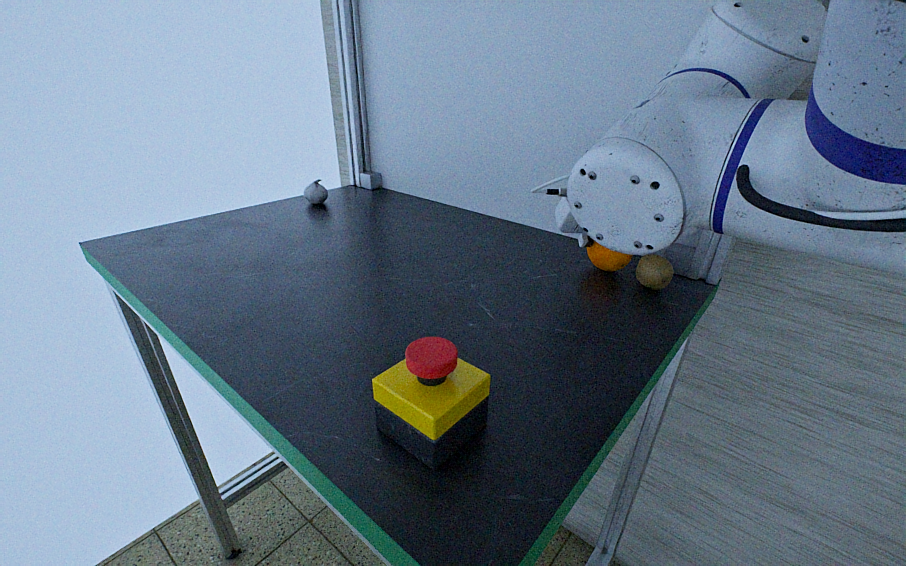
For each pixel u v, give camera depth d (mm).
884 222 229
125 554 1142
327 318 512
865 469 692
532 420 370
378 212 885
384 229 794
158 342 812
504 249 717
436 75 838
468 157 860
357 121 993
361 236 759
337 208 904
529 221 822
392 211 892
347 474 318
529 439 351
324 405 381
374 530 291
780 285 673
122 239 724
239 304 537
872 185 218
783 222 286
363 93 981
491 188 851
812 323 665
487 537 277
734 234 325
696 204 309
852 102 190
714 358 781
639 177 300
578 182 340
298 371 423
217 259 659
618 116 649
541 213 798
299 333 482
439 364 308
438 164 919
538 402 390
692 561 984
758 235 308
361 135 1024
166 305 532
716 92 333
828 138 218
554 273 637
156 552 1148
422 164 950
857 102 188
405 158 977
